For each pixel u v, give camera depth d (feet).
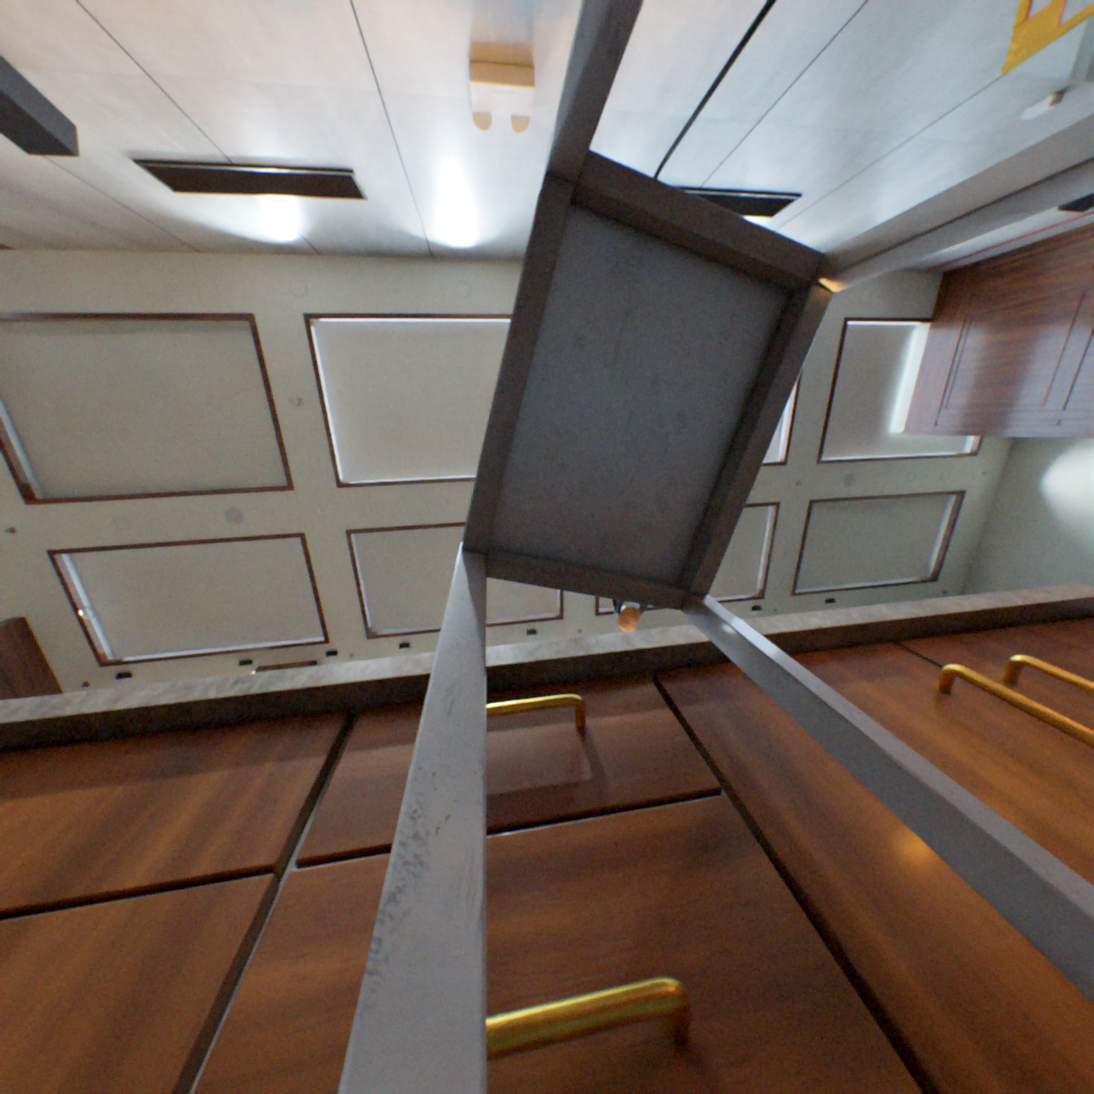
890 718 1.216
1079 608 1.780
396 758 1.124
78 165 6.169
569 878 0.813
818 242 9.873
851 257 1.056
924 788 0.669
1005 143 6.412
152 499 10.775
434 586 13.426
